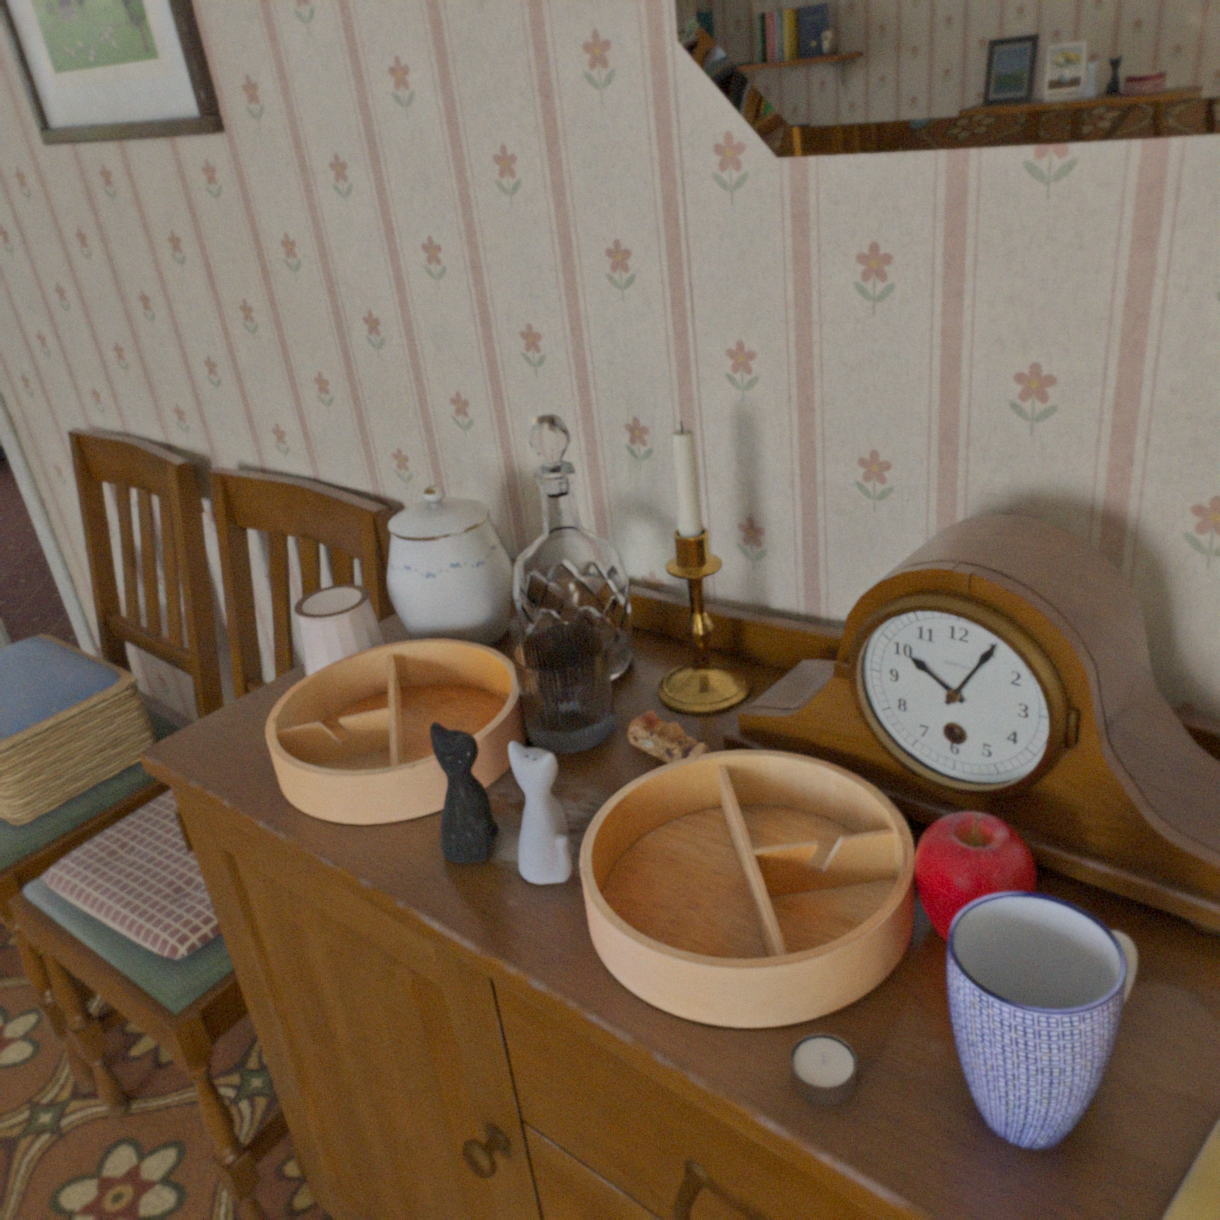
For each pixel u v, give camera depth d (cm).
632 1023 71.2
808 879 79.2
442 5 106.2
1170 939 72.6
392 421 138.7
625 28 94.4
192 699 218.8
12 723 163.9
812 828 85.7
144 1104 175.9
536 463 124.5
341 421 145.9
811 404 97.8
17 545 409.1
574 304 110.9
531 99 103.9
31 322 193.8
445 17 106.5
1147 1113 61.9
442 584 112.3
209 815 106.4
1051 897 60.5
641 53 94.4
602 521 121.4
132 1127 172.4
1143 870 74.0
